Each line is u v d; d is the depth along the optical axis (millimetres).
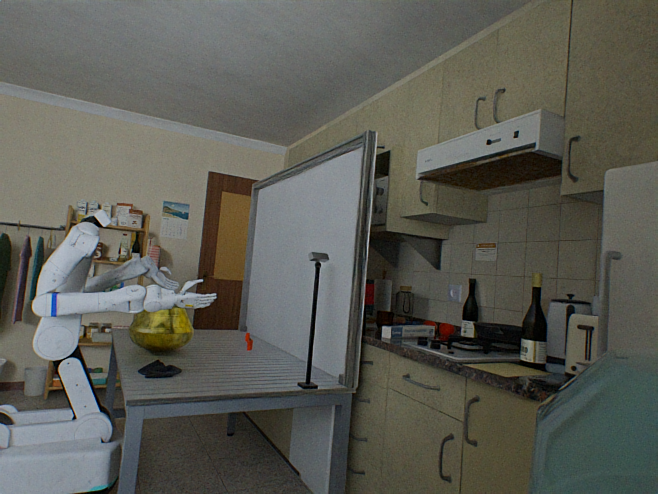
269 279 2719
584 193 1346
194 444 2778
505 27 1680
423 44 2426
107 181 3907
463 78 1855
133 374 1657
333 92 3151
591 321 1195
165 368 1692
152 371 1655
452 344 1710
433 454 1435
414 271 2534
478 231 2130
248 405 1536
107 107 3861
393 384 1659
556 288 1740
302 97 3287
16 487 1607
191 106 3678
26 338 3621
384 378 1713
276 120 3836
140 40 2655
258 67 2864
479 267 2101
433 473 1427
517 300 1893
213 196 4164
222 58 2786
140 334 1999
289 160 3598
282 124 3926
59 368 1828
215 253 4162
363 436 1801
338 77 2908
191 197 4233
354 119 2675
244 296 3033
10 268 3531
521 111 1571
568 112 1408
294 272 2387
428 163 1827
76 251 1678
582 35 1396
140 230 3737
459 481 1327
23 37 2759
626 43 1272
